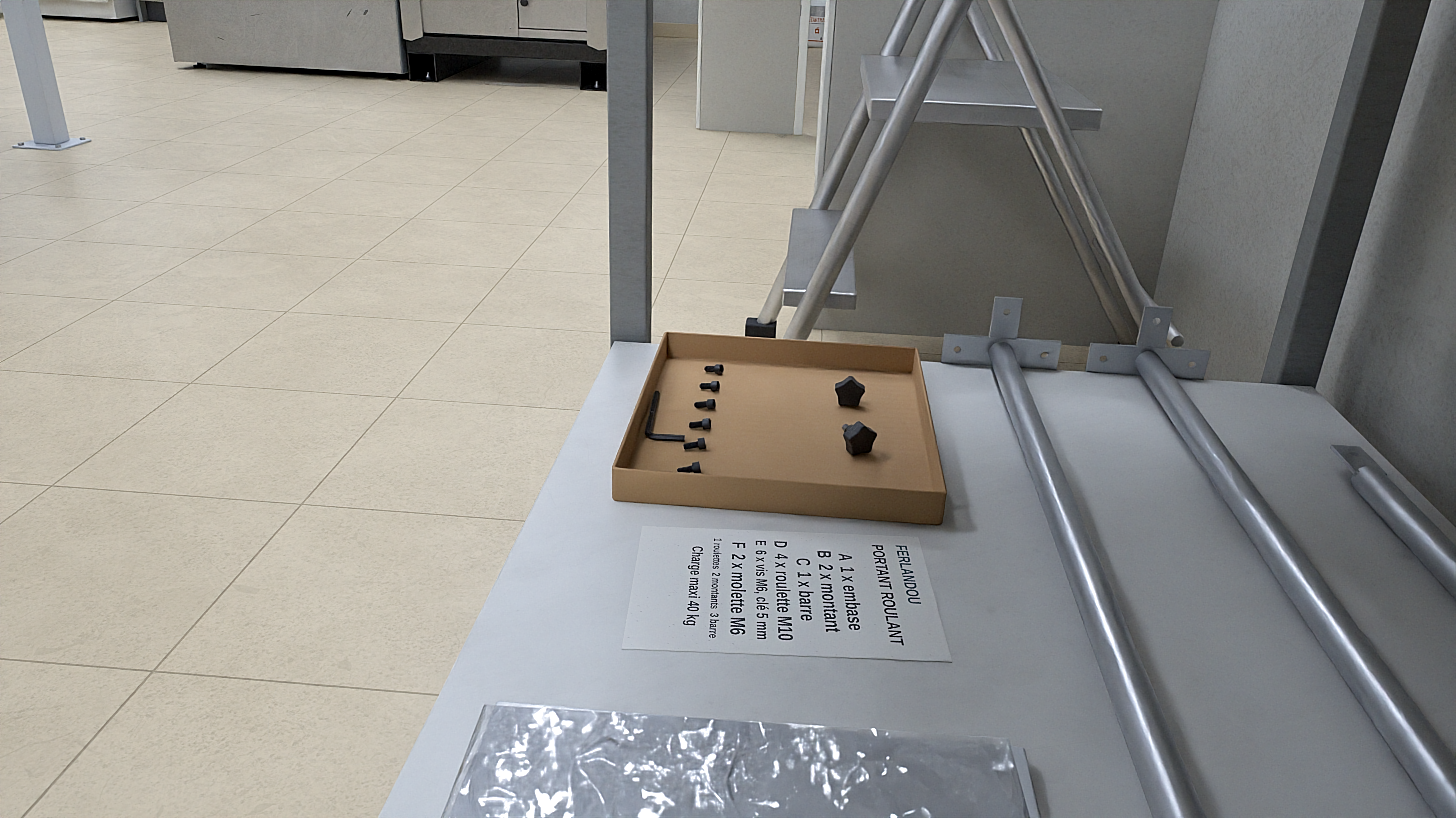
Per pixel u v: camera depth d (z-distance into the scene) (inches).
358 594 43.09
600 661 26.39
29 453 52.67
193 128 122.83
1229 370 56.23
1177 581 30.51
